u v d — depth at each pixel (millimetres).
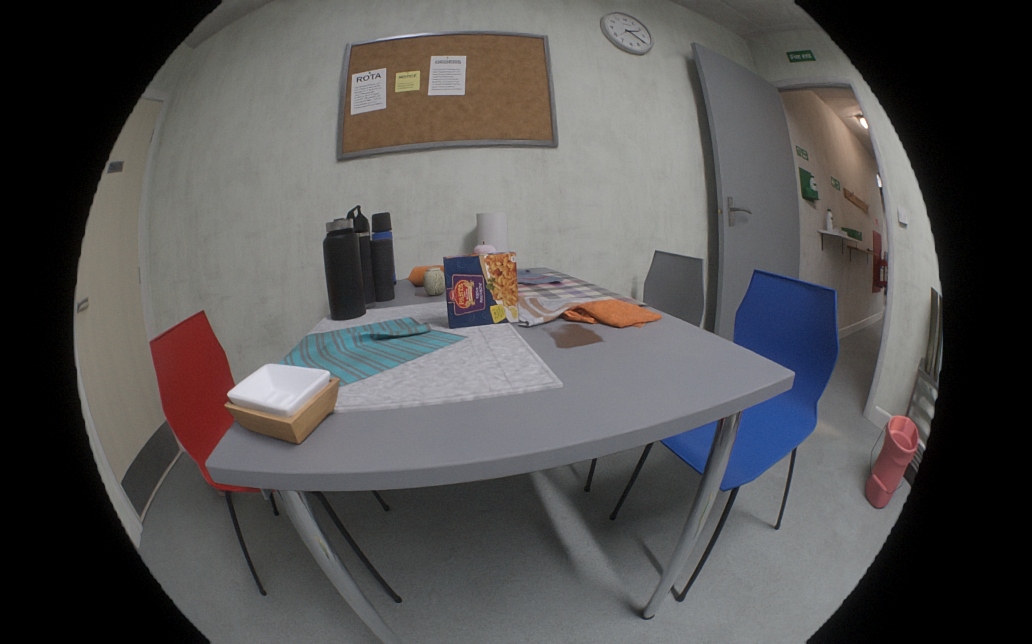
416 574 850
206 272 1174
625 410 364
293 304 1329
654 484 1193
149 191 902
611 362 493
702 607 601
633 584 763
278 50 949
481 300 673
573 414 366
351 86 1121
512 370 476
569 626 652
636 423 336
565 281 1128
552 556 923
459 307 667
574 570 857
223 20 584
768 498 939
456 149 1319
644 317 664
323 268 1325
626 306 691
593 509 1114
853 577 267
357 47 1060
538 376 454
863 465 804
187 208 1055
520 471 311
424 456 304
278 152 1137
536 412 375
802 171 1736
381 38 1066
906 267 726
